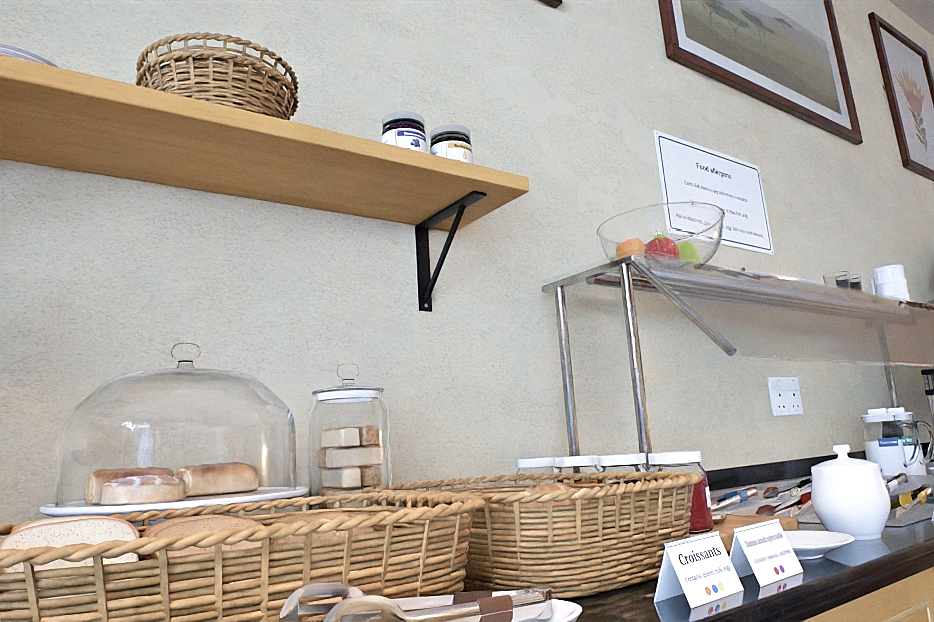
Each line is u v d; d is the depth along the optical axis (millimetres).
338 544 464
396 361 1199
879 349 2346
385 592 479
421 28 1406
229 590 416
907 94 3088
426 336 1247
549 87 1604
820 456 1925
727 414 1737
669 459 823
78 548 372
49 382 882
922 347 2576
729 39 2167
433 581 509
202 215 1051
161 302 988
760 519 890
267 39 1186
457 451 1232
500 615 446
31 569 364
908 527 848
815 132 2420
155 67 897
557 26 1674
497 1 1563
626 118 1758
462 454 1237
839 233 2355
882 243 2560
